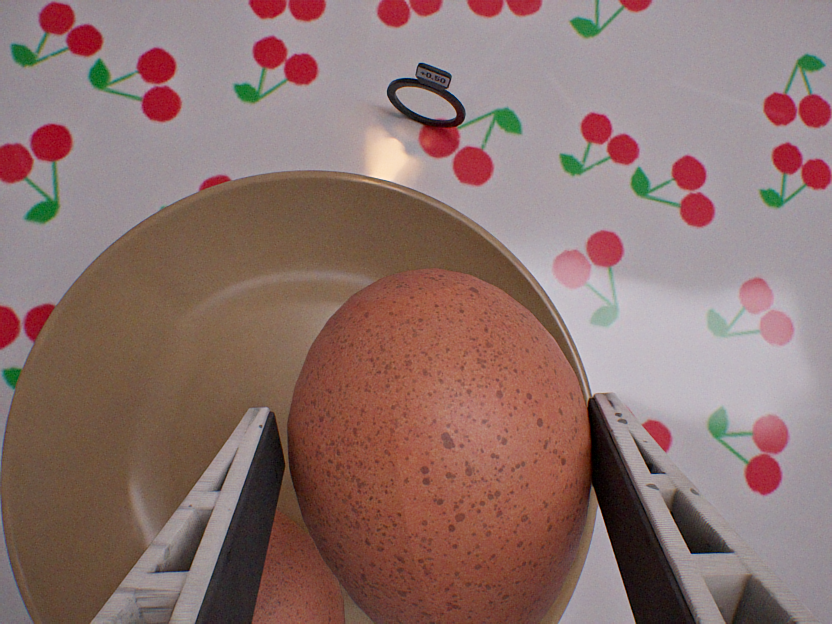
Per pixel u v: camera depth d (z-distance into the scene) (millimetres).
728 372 298
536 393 101
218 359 269
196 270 260
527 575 102
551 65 310
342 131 297
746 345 300
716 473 291
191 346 267
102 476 250
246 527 98
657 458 100
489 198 299
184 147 289
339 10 304
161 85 292
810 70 322
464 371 98
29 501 231
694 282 302
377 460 96
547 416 101
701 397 295
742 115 315
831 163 316
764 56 321
